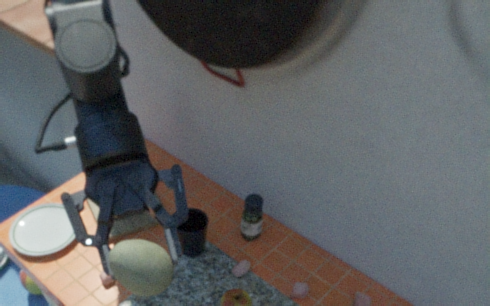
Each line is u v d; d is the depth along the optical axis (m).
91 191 0.462
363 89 0.623
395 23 0.537
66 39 0.391
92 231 0.970
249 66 0.656
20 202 2.043
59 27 0.391
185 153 1.057
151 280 0.435
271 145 0.829
